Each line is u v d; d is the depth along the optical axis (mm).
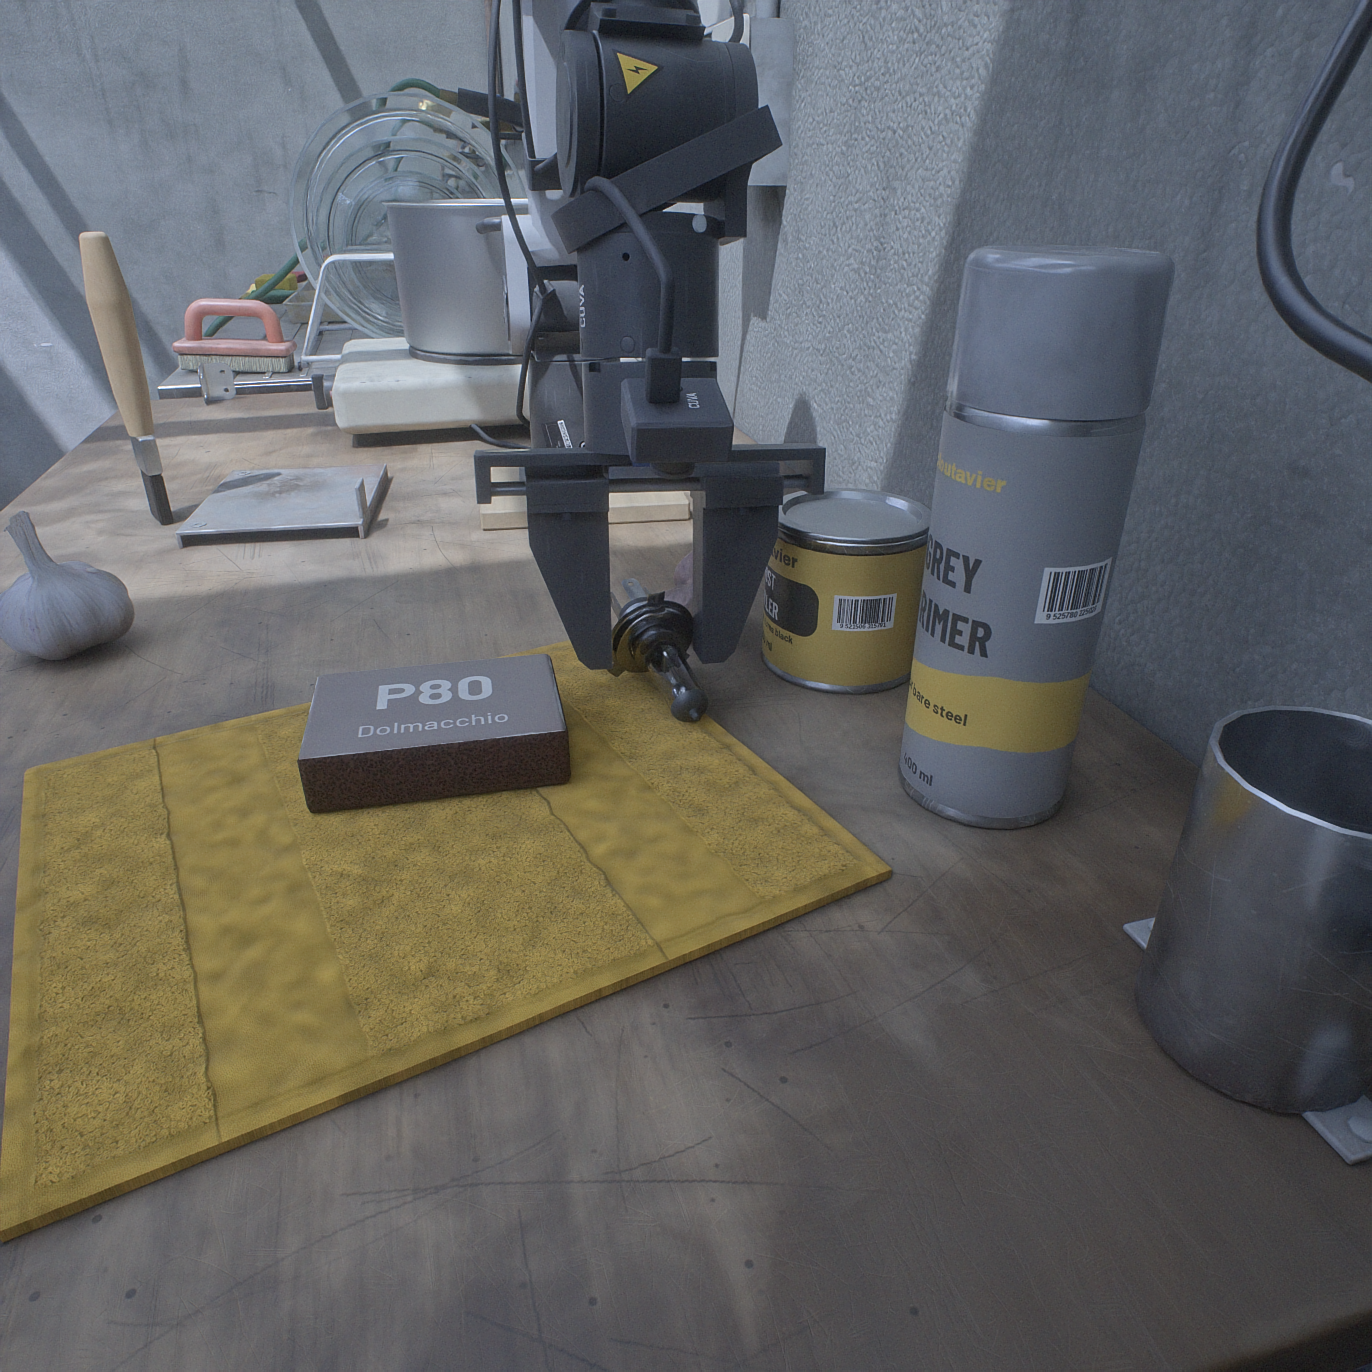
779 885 328
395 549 632
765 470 415
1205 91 360
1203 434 383
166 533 660
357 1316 206
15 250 2315
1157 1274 215
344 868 334
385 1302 209
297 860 338
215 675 473
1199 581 394
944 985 293
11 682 465
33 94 2190
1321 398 330
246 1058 262
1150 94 386
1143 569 425
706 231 373
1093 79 417
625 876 332
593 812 366
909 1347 201
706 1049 272
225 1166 238
